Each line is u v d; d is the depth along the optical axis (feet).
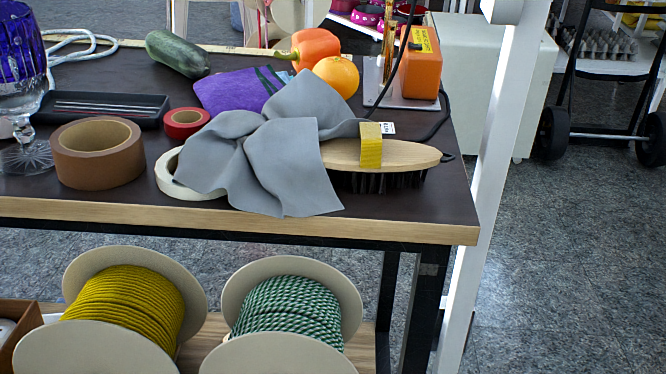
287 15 7.859
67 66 3.118
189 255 6.134
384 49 3.264
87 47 3.354
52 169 2.294
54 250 6.096
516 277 6.119
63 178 2.191
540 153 8.143
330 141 2.306
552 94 10.104
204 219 2.157
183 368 4.152
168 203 2.147
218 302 5.594
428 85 2.919
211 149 2.355
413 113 2.877
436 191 2.308
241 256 6.162
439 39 7.118
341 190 2.278
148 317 3.526
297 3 7.853
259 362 3.336
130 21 12.045
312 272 3.797
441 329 3.664
